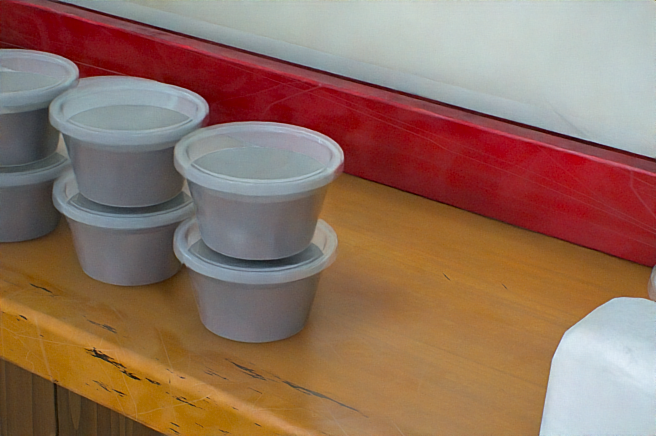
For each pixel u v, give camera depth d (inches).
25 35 30.53
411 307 21.57
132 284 21.69
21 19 30.43
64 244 23.04
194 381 19.24
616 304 14.14
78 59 29.79
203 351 19.98
